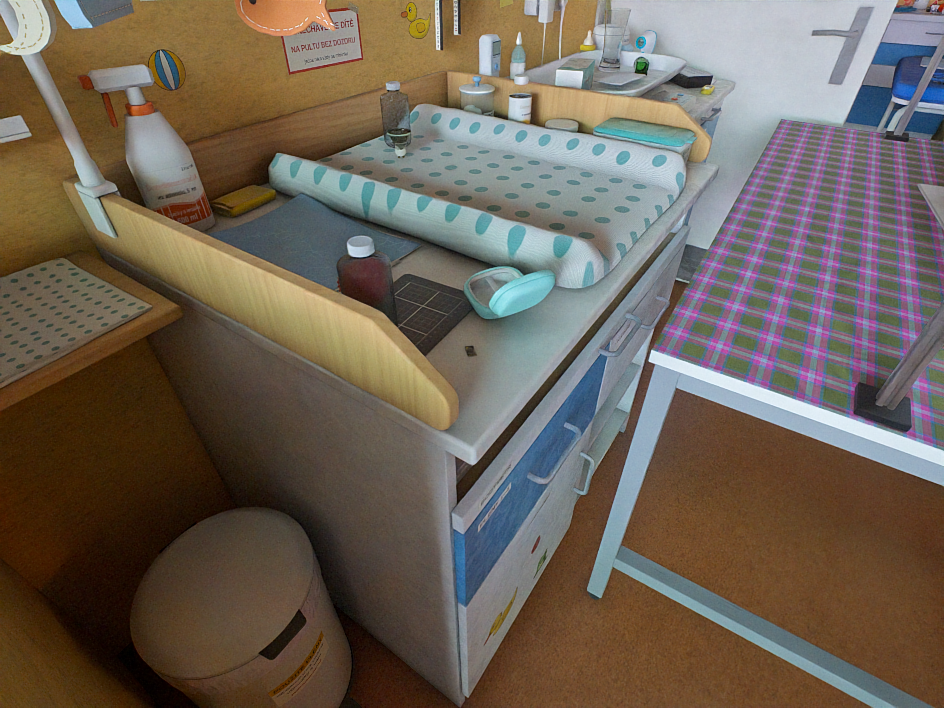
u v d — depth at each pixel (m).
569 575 1.312
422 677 1.131
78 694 0.591
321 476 0.800
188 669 0.724
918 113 3.831
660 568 1.101
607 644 1.184
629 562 1.111
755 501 1.484
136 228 0.680
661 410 0.822
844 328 0.799
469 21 1.385
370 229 0.859
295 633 0.769
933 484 1.531
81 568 1.014
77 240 0.804
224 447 1.049
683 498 1.492
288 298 0.543
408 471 0.610
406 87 1.245
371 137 1.209
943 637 1.198
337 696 1.042
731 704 1.092
